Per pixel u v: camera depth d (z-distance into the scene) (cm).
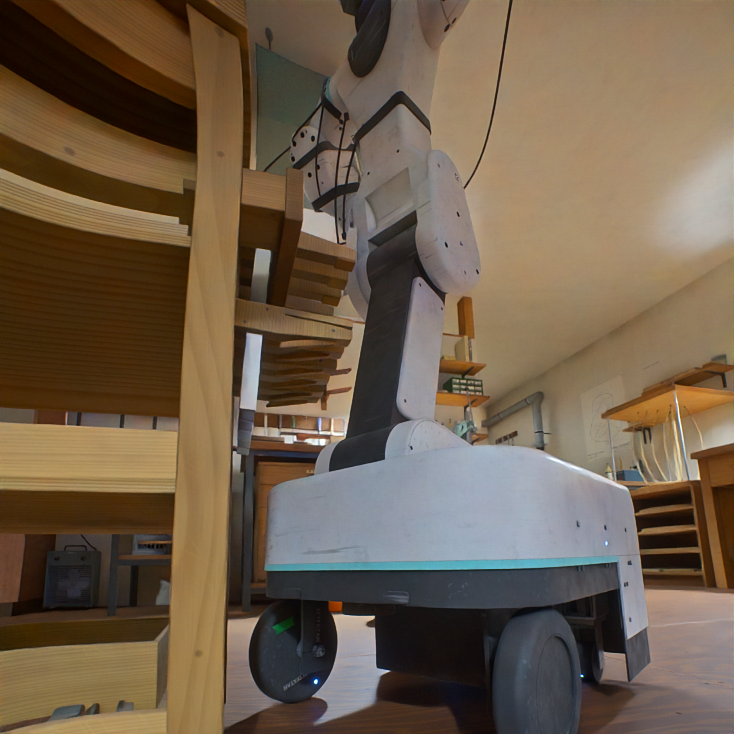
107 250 40.4
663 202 288.4
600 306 407.6
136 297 47.9
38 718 42.7
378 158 84.4
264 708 75.5
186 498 36.5
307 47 199.7
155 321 53.0
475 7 193.3
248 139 54.3
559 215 295.2
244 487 301.6
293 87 191.9
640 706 70.0
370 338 77.7
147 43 43.8
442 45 200.7
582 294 388.4
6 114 44.4
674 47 218.4
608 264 346.9
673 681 82.9
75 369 64.9
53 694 46.0
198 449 37.4
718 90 237.6
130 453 37.2
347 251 60.7
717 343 349.8
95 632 69.6
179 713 33.6
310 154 99.8
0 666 45.2
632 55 215.9
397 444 61.6
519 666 45.4
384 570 55.7
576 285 375.1
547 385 547.8
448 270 75.2
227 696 82.7
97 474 36.2
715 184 282.6
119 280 44.8
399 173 81.2
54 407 80.1
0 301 48.2
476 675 67.7
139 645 49.2
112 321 52.5
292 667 77.5
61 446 35.7
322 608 79.8
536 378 568.3
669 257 339.9
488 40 201.2
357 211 88.1
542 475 53.0
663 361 394.8
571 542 55.7
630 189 276.2
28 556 234.9
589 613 82.9
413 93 83.7
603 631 90.9
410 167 79.4
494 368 539.9
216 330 39.7
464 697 79.0
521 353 501.9
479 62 206.8
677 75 227.0
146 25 44.1
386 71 83.0
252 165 251.8
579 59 212.0
